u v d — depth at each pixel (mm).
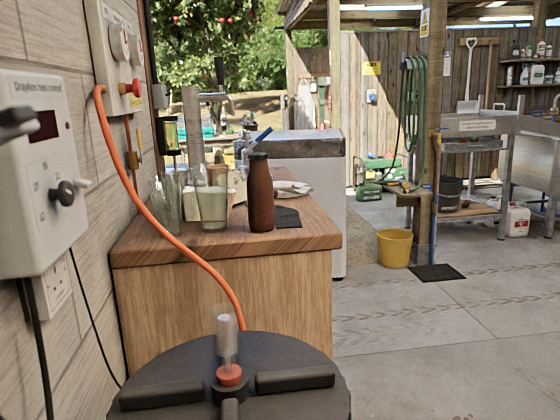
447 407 1749
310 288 961
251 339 689
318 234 928
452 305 2558
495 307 2514
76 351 686
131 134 1193
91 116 852
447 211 3548
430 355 2092
